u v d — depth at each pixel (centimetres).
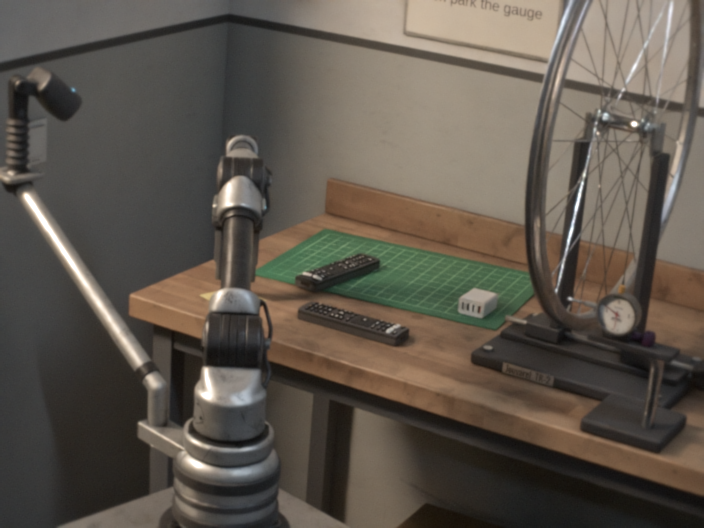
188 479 193.0
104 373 298.1
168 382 257.6
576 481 290.4
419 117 287.6
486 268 277.3
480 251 285.8
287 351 238.6
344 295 259.4
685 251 266.4
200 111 304.4
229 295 196.2
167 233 305.1
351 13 289.3
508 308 259.0
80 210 279.5
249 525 194.5
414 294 262.0
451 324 251.0
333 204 300.3
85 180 278.5
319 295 259.0
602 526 290.0
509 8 270.8
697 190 262.2
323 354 235.5
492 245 284.2
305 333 242.8
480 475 301.7
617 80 264.7
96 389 297.1
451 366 234.6
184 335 253.6
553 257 278.1
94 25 269.5
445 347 241.6
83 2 265.3
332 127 298.3
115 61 277.3
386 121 291.6
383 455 312.8
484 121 280.6
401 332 240.9
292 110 302.2
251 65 304.5
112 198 286.9
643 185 267.4
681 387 227.7
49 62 261.6
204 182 311.8
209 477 191.9
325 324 245.5
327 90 296.7
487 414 222.4
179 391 260.4
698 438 216.1
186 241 311.5
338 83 294.9
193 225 312.2
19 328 272.4
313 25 294.4
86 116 274.2
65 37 263.6
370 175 296.7
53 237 210.8
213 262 270.4
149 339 308.6
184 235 310.4
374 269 271.3
